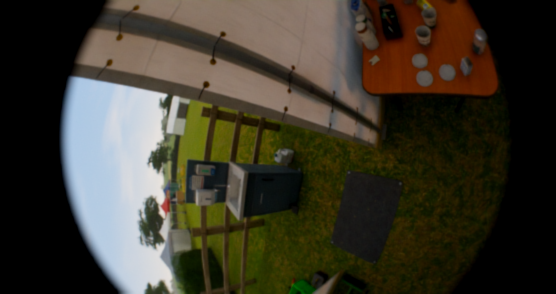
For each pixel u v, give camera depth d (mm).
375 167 1316
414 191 996
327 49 697
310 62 624
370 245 1164
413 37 539
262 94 491
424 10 407
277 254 2107
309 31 605
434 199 845
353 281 1133
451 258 556
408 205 1008
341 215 1485
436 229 759
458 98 761
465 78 354
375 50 718
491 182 470
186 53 320
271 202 1701
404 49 586
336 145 1688
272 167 1988
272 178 1679
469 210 578
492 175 473
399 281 820
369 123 1092
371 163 1353
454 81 399
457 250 543
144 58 248
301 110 613
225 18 369
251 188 1518
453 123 800
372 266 1077
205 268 1738
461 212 631
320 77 675
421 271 712
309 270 1615
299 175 1957
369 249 1158
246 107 462
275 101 528
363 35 641
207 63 363
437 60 455
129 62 223
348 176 1515
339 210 1516
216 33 363
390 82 651
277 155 2046
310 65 626
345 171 1555
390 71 651
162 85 296
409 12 532
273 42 494
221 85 401
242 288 2203
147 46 245
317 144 1896
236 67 421
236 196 1696
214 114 1790
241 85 440
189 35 309
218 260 4381
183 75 328
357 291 1077
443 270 561
